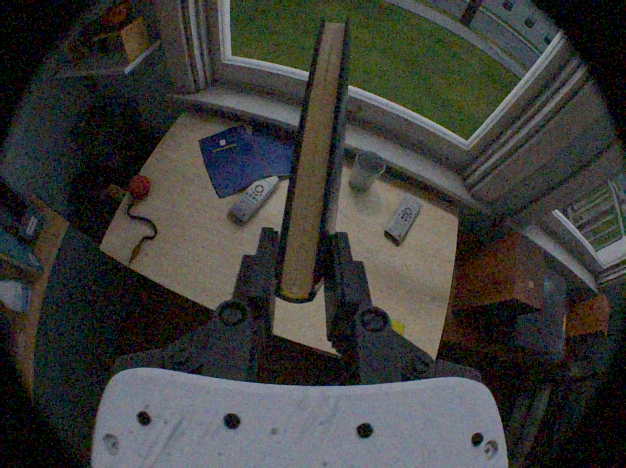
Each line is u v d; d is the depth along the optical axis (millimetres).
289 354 1236
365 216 706
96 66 437
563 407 701
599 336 598
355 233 685
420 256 693
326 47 111
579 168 406
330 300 101
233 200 663
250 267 101
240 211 633
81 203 808
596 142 299
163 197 635
